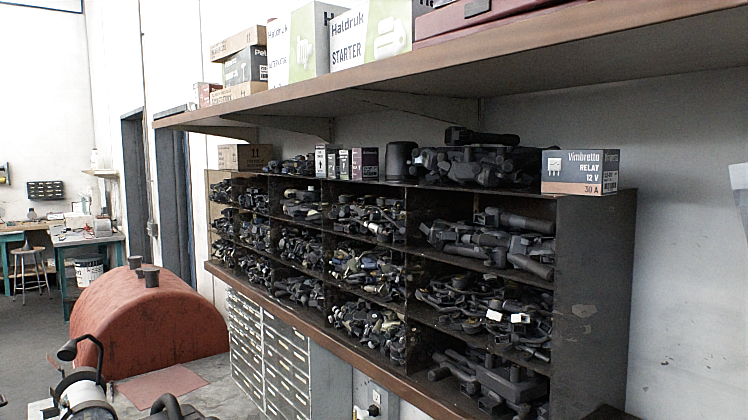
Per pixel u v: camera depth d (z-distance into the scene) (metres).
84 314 2.379
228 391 2.001
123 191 5.272
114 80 5.196
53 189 6.726
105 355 2.107
